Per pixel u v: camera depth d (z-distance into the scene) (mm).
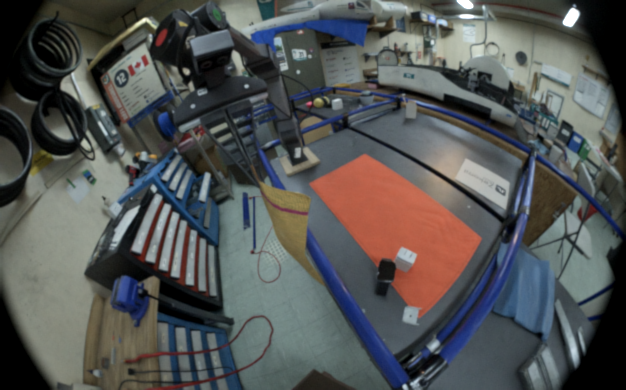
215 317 825
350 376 588
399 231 369
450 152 529
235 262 1400
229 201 2124
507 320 115
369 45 2524
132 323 330
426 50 3021
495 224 271
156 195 884
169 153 1230
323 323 892
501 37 1337
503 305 139
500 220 283
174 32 96
